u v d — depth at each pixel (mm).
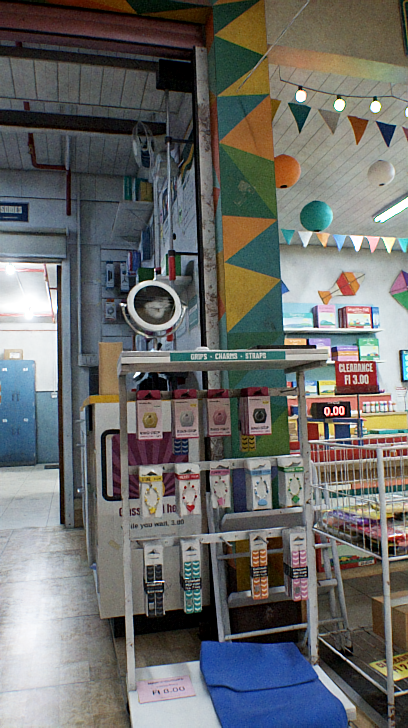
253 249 1953
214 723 1202
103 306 4113
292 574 1398
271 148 2014
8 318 8843
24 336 9306
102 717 1419
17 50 2167
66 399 3974
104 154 3883
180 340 2686
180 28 2100
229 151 1968
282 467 1456
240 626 1804
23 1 1962
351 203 4575
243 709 1236
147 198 3402
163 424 2069
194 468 1374
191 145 2381
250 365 1468
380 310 5895
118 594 1964
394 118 3192
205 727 1187
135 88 2440
